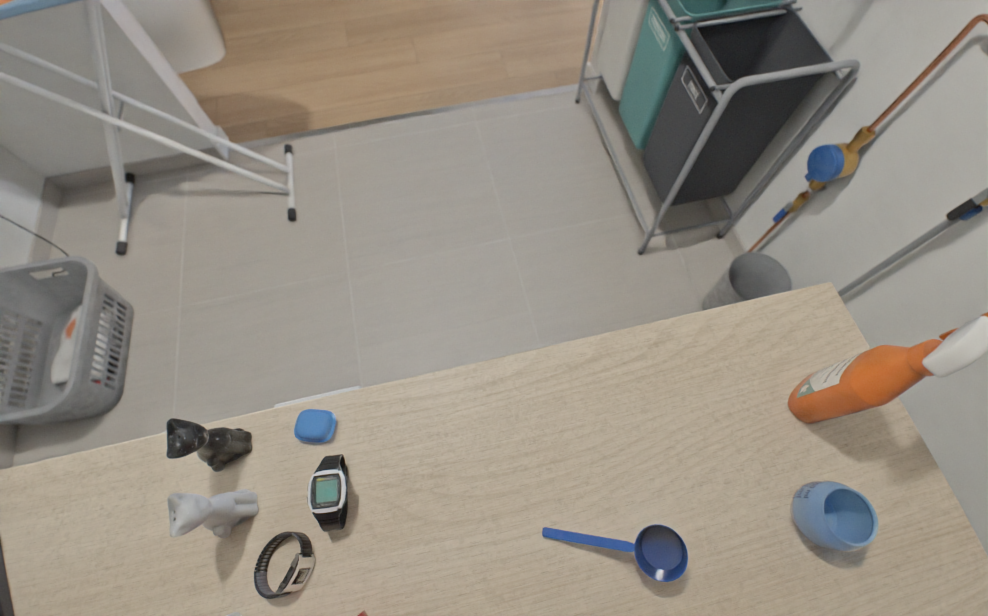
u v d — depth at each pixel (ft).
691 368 1.891
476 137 6.236
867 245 3.731
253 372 4.914
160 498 1.692
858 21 3.396
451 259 5.469
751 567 1.600
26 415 3.952
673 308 5.210
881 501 1.685
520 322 5.143
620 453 1.756
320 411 1.769
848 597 1.563
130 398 4.802
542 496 1.695
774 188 4.620
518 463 1.742
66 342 4.940
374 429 1.793
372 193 5.861
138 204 5.805
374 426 1.798
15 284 4.681
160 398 4.802
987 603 1.547
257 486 1.709
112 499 1.691
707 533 1.644
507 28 7.142
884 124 3.377
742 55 4.129
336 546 1.629
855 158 3.554
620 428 1.794
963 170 2.931
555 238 5.585
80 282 4.873
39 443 4.616
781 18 3.834
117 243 5.453
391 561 1.610
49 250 5.504
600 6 7.358
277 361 4.963
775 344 1.932
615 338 1.944
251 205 5.792
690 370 1.887
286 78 6.708
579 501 1.688
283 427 1.796
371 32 7.112
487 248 5.529
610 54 5.309
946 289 3.196
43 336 4.971
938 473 1.723
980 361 3.074
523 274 5.387
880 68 3.314
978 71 2.721
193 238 5.597
